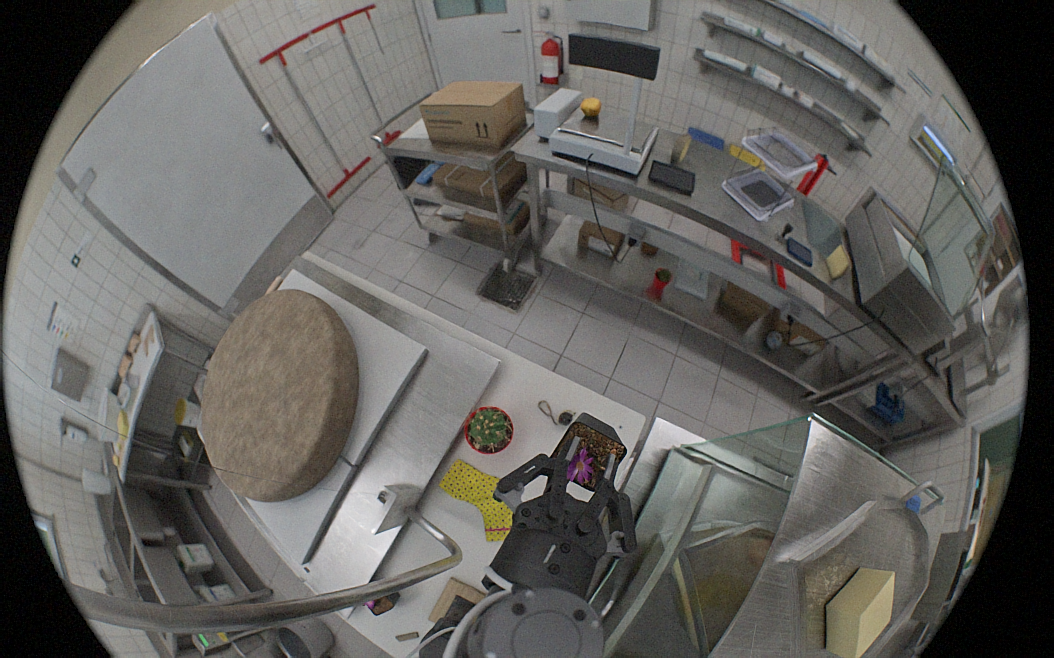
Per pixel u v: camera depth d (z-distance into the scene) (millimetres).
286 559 536
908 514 116
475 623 116
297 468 505
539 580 152
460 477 636
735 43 1032
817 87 872
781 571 157
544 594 112
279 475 499
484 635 90
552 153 1058
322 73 1508
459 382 695
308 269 905
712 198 908
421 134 1340
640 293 1561
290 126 1589
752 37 827
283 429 540
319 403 557
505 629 94
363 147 2341
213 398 590
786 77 996
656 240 1278
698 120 1788
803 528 169
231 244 1582
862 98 622
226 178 1300
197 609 68
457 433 652
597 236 1658
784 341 1343
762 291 1121
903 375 1041
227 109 1004
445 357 723
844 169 1196
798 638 105
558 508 219
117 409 789
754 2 642
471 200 1516
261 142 1398
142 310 1050
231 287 1722
